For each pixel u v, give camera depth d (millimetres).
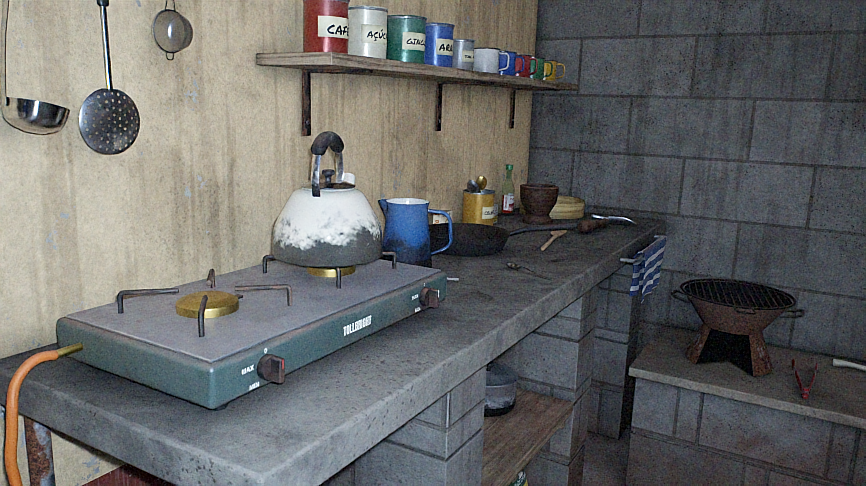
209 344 848
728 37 2241
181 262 1258
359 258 1137
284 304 1024
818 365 2144
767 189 2253
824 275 2206
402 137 1859
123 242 1146
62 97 1023
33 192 1004
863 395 1923
